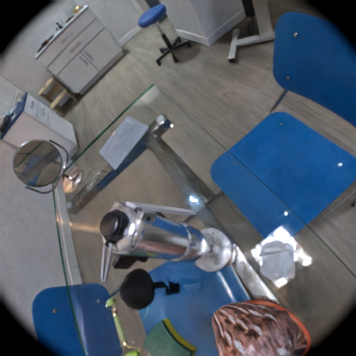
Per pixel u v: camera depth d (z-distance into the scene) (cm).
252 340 20.7
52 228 158.3
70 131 226.9
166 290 36.6
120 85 244.3
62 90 306.9
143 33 289.0
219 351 23.7
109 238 14.1
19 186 156.5
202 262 33.5
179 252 20.3
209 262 32.9
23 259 116.7
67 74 258.7
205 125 148.9
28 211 148.0
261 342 20.4
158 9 169.3
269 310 24.8
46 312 44.8
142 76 226.8
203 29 176.0
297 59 50.9
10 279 99.0
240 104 141.3
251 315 24.3
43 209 164.0
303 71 52.0
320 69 46.9
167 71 205.7
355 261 75.1
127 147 62.7
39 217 154.0
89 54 255.9
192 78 180.3
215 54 179.9
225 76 160.8
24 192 157.3
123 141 65.0
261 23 138.5
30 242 130.6
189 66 190.8
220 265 31.9
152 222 15.9
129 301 26.4
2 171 149.3
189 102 168.2
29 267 116.5
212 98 157.2
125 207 15.5
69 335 45.0
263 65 146.4
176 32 230.4
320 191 56.8
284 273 28.2
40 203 165.6
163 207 19.7
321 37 40.8
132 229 14.3
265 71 143.0
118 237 14.3
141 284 27.6
